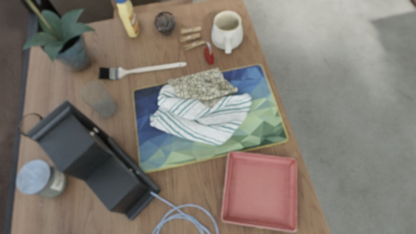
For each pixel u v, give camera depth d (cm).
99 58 92.2
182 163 74.3
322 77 168.7
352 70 169.8
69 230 68.4
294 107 160.7
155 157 75.5
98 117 82.3
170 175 73.3
